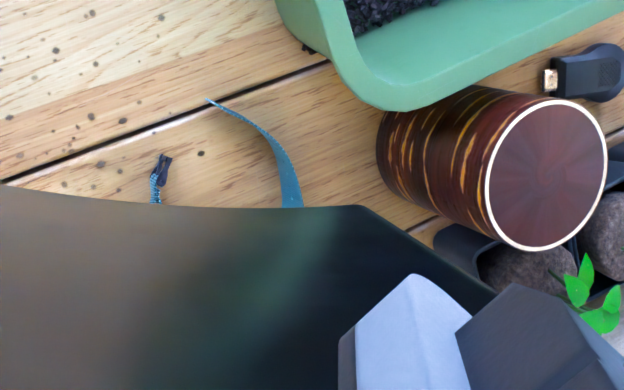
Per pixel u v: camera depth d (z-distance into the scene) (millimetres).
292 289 100
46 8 360
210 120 407
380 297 99
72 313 81
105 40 375
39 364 68
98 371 69
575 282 416
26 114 367
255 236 125
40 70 365
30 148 371
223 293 95
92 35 372
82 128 380
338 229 133
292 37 416
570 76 491
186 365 73
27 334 73
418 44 383
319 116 434
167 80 392
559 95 494
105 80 379
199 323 84
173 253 110
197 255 111
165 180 375
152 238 116
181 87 396
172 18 386
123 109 386
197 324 84
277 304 94
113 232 116
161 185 374
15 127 366
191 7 389
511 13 386
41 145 373
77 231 113
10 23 355
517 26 369
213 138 410
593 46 503
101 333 77
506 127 362
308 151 436
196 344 78
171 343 78
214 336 81
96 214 125
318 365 77
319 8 312
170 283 96
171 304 89
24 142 370
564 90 493
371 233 131
